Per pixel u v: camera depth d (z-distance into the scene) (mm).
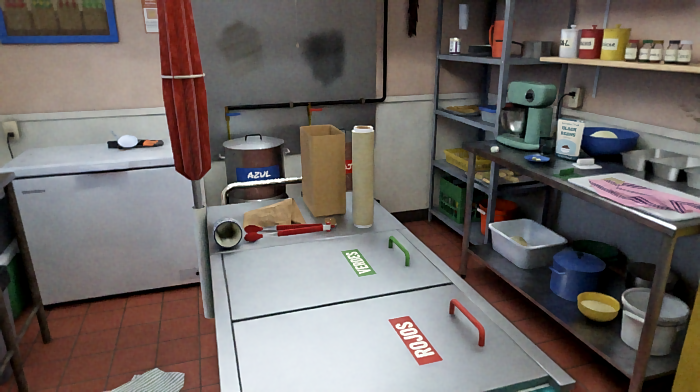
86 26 2844
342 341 967
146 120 3120
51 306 2771
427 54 3567
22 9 2724
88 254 2694
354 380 858
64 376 2202
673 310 2030
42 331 2412
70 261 2676
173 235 2808
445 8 3499
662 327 1908
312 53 3298
